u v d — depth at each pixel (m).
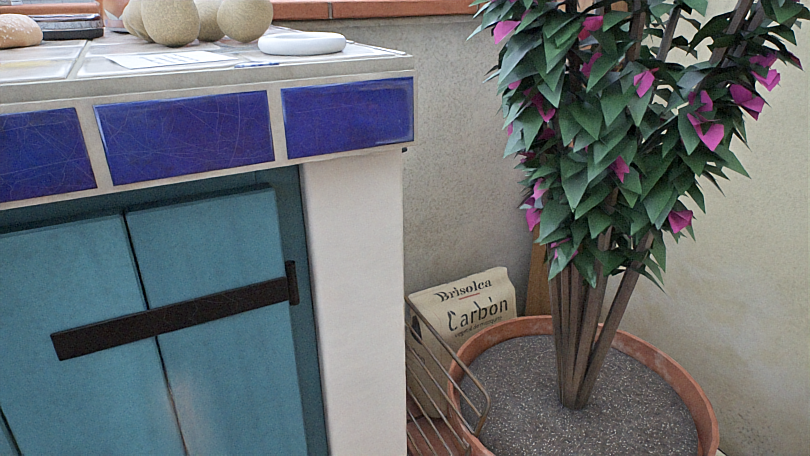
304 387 0.510
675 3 0.654
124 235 0.360
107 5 0.605
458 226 1.230
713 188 0.985
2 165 0.294
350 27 0.936
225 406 0.450
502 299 1.133
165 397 0.420
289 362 0.465
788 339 0.918
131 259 0.368
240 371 0.444
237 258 0.405
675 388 0.861
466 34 1.052
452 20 1.026
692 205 1.032
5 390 0.360
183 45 0.468
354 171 0.432
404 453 0.595
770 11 0.431
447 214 1.201
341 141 0.386
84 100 0.303
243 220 0.396
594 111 0.515
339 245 0.452
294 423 0.494
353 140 0.390
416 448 0.824
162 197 0.383
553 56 0.452
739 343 1.002
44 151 0.301
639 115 0.490
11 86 0.289
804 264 0.869
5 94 0.289
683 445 0.734
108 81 0.310
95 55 0.401
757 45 0.475
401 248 0.485
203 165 0.346
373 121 0.392
